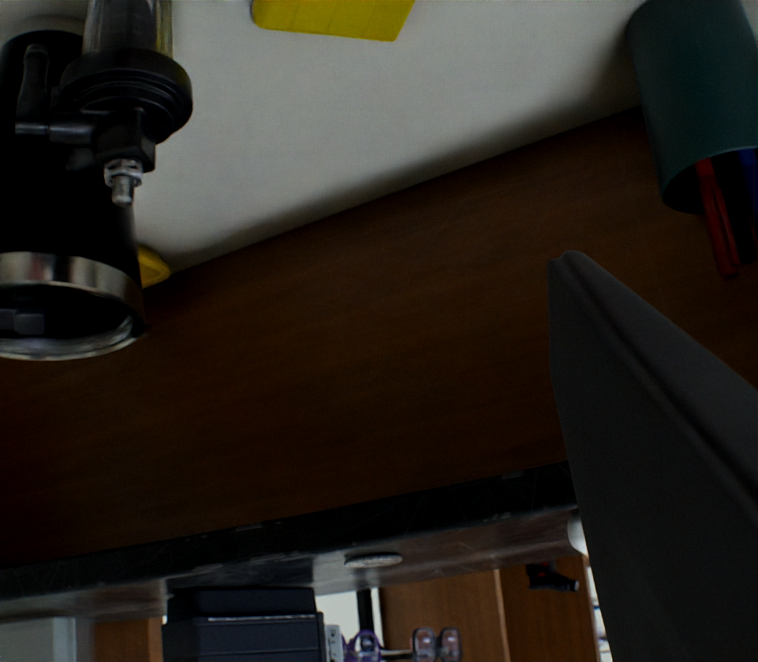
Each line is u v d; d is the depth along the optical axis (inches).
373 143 22.31
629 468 2.48
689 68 17.15
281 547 17.16
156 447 26.38
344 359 24.01
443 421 22.12
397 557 17.58
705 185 17.19
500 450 21.20
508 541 17.66
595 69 20.28
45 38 16.46
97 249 14.90
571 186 22.15
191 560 18.11
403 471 22.28
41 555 27.57
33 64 13.42
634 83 20.89
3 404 30.34
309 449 23.78
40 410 29.31
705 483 2.00
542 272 21.91
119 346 16.94
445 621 53.19
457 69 19.87
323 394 24.03
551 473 15.01
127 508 26.31
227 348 26.06
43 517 27.96
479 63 19.74
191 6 17.18
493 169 23.36
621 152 21.73
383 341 23.57
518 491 15.20
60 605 22.14
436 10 18.01
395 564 19.31
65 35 16.64
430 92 20.57
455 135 22.31
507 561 20.92
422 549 17.48
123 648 29.46
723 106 16.66
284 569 18.45
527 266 22.15
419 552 17.85
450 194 23.79
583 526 3.02
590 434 2.79
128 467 26.72
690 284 20.05
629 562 2.58
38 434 29.06
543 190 22.49
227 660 19.76
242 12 17.50
